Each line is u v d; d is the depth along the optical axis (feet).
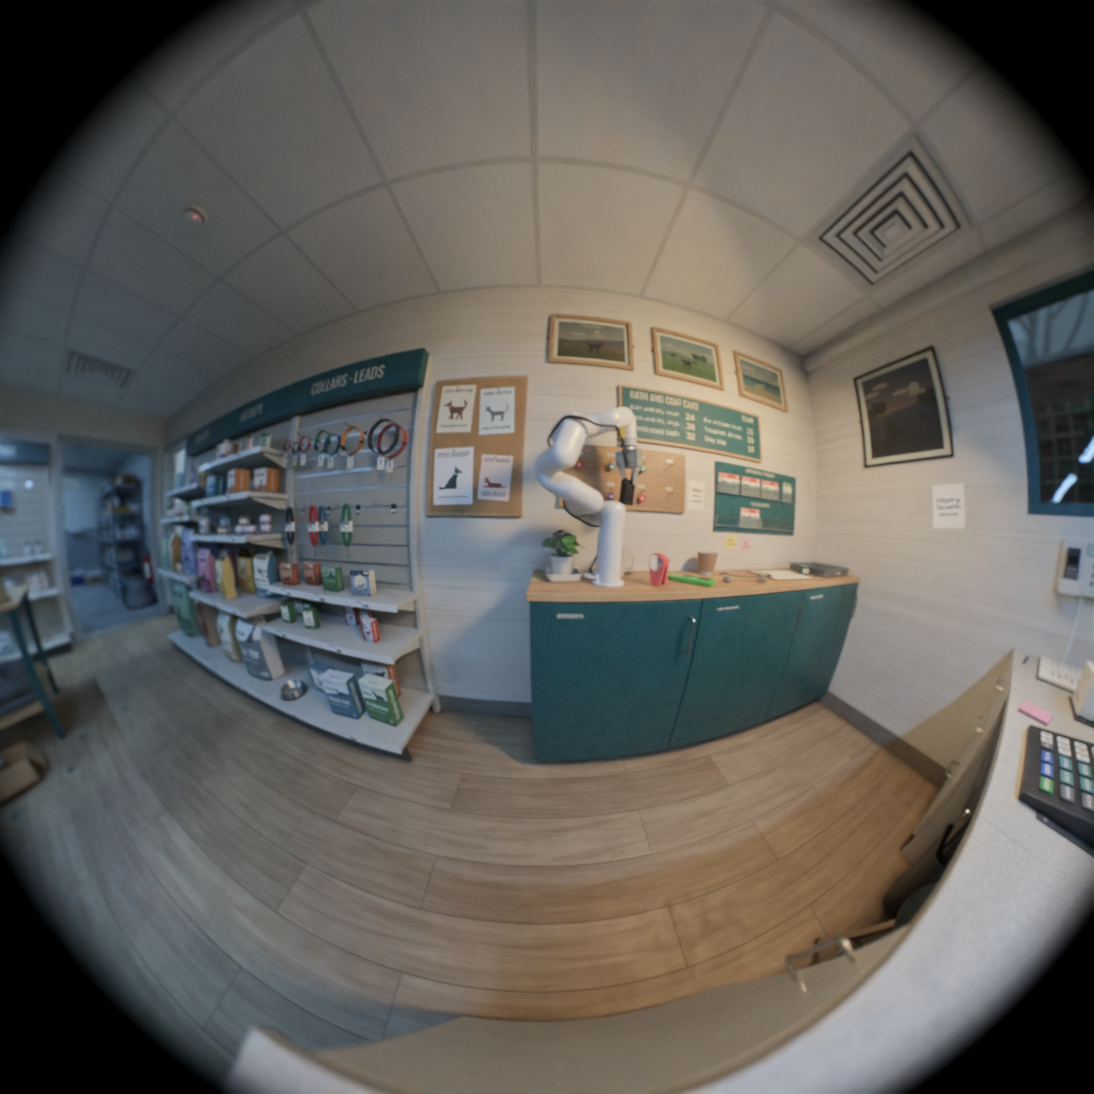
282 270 1.251
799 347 3.136
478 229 1.830
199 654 2.024
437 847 1.401
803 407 3.514
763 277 2.002
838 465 3.133
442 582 3.499
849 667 2.656
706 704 2.709
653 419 3.358
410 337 3.008
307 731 2.269
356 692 2.673
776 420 3.514
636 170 1.009
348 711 2.528
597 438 3.402
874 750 1.547
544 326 3.144
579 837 1.724
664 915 0.780
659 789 2.289
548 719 2.577
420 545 3.420
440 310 2.980
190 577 1.985
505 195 1.378
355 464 3.130
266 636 2.629
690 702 2.681
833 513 3.349
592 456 3.369
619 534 2.665
